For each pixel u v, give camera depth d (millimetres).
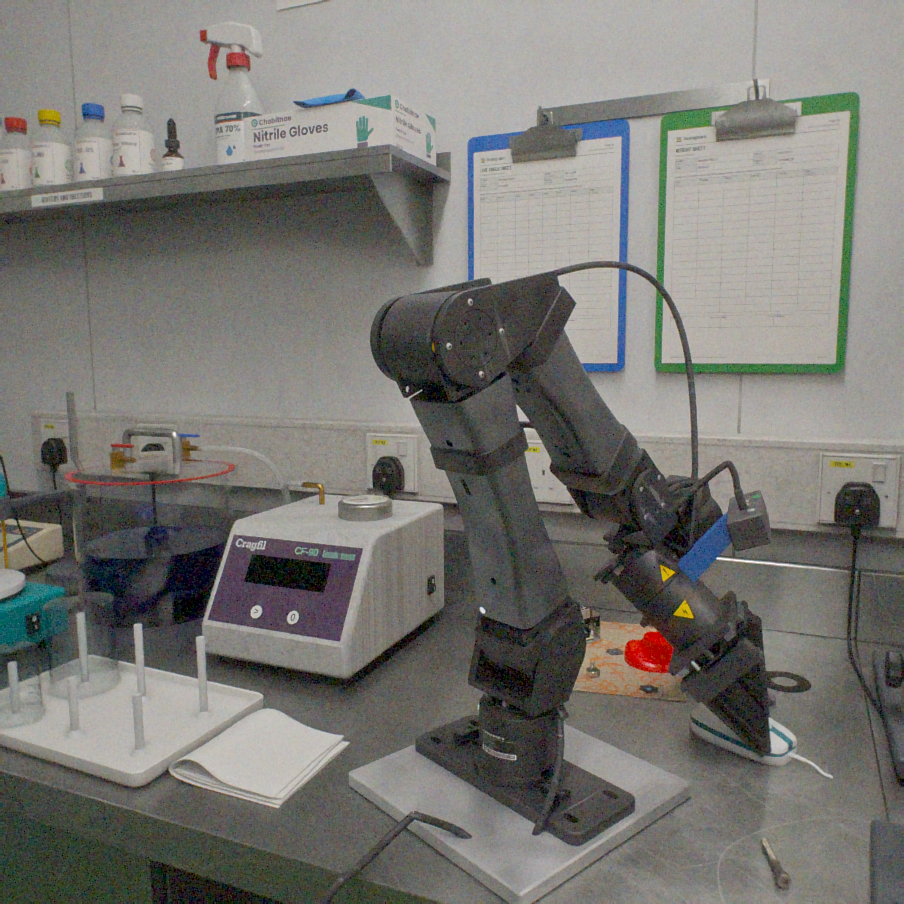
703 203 1013
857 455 941
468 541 624
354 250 1237
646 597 722
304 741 734
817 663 922
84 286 1472
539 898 534
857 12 932
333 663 855
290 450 1277
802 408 1009
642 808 613
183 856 623
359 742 745
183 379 1405
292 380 1313
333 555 898
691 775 684
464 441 556
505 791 619
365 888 555
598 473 654
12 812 702
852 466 944
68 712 805
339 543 902
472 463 561
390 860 574
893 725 718
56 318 1510
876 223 951
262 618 897
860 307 969
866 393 978
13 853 749
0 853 757
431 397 586
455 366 521
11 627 936
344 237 1241
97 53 1391
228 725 763
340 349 1269
